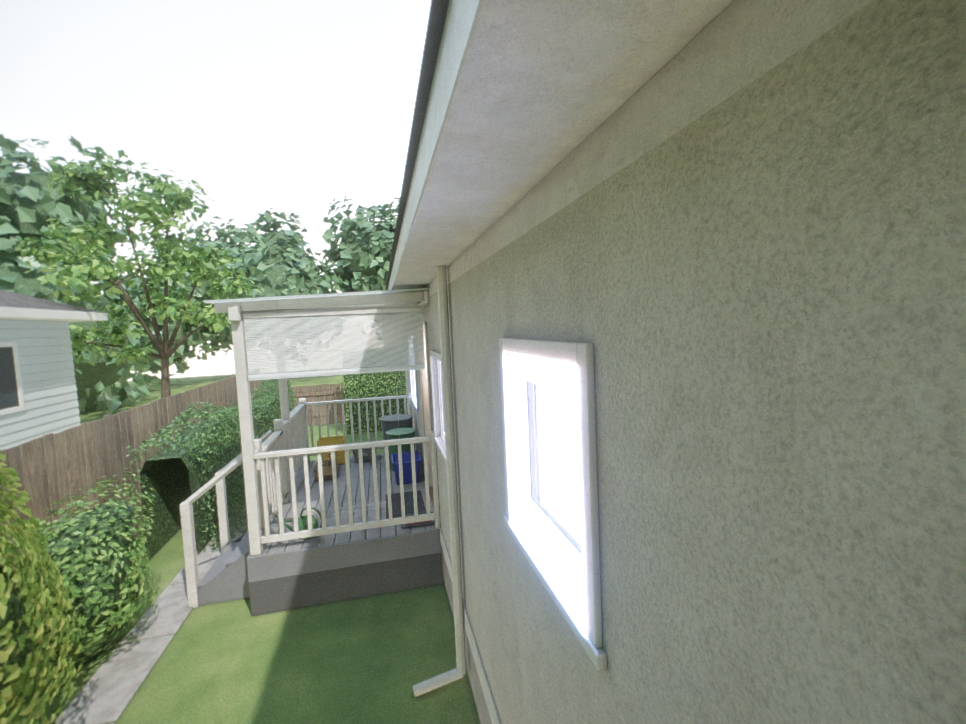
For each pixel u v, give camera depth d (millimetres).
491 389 2139
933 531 437
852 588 516
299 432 6838
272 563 4348
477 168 1236
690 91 719
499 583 2222
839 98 497
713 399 708
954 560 423
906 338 448
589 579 1149
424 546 4651
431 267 3227
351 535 4646
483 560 2580
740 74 623
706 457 731
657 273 827
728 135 649
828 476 534
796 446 572
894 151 449
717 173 673
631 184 893
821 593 553
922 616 452
